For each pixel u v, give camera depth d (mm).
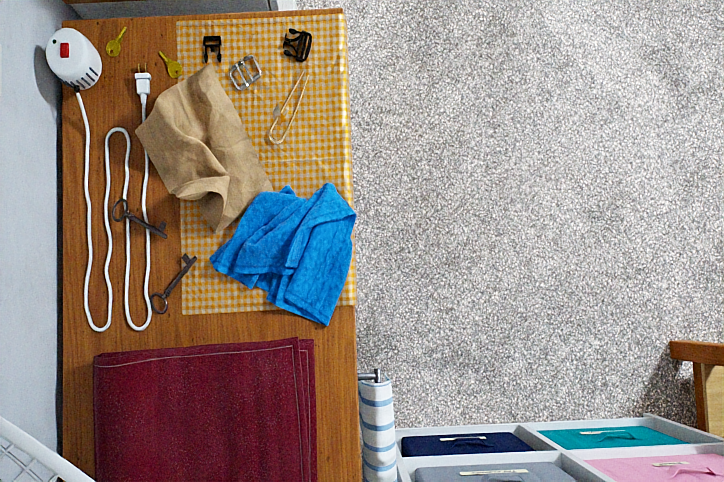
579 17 2074
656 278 2009
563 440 1744
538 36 2070
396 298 2006
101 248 1219
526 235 2020
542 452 1541
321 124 1235
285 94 1240
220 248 1208
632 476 1364
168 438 1168
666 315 2000
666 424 1835
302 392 1168
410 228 2023
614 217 2024
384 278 2011
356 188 2034
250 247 1169
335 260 1190
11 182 1074
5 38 1073
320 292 1197
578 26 2072
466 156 2040
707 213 2024
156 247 1219
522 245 2018
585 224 2022
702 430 1849
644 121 2047
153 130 1179
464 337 1996
